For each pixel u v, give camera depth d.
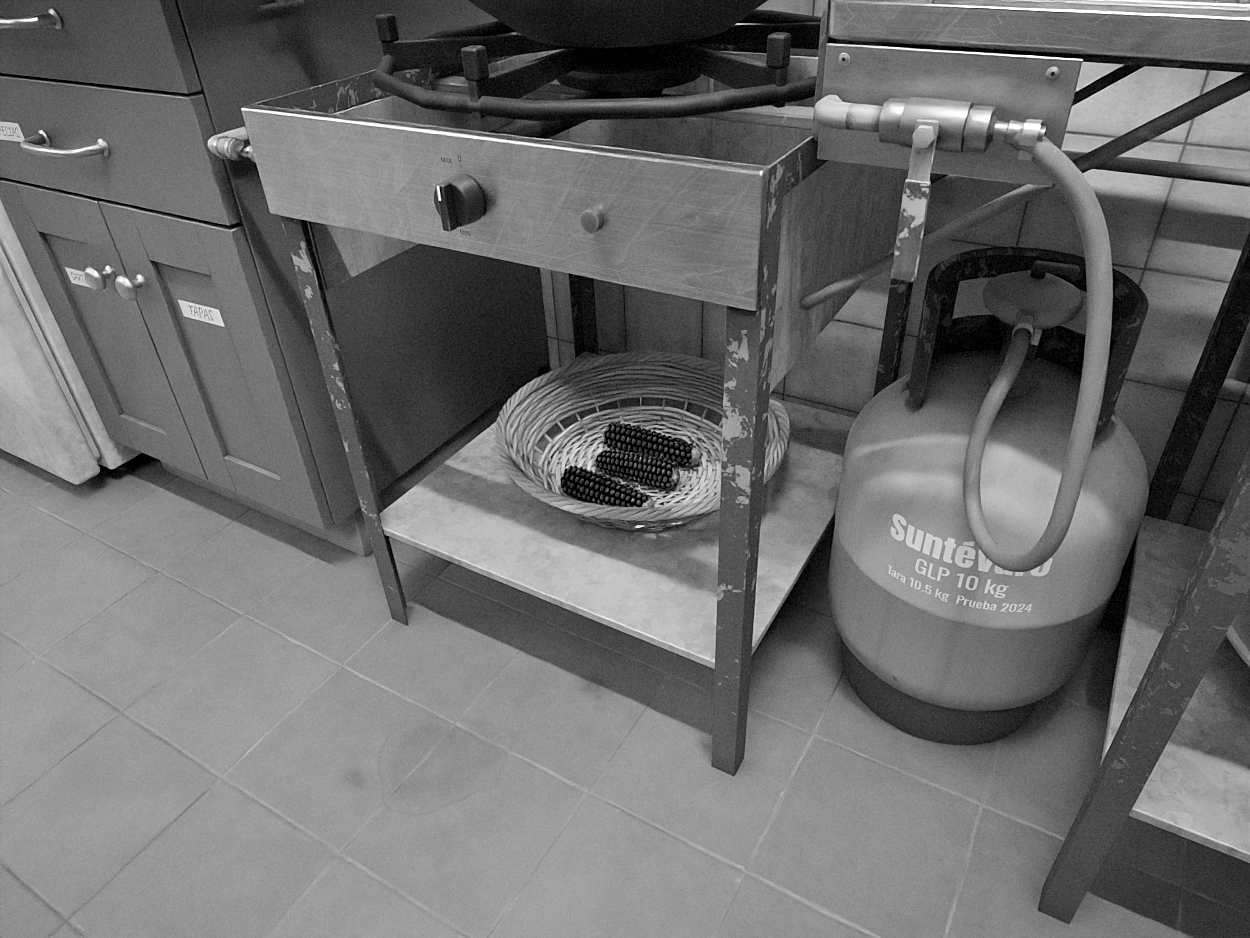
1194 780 0.751
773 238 0.634
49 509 1.483
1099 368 0.570
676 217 0.635
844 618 1.005
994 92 0.553
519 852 0.935
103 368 1.354
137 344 1.237
